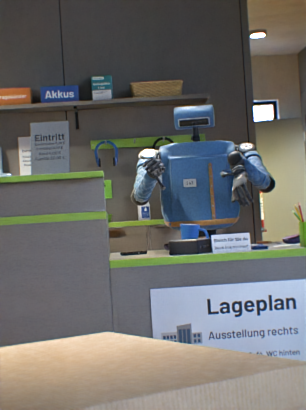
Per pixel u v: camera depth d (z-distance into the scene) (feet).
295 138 37.169
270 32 33.304
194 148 14.515
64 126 11.076
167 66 18.957
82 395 6.189
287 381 6.781
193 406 6.272
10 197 10.851
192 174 14.441
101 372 7.187
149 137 18.853
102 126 18.886
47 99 18.166
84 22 18.922
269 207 37.274
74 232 10.866
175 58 18.967
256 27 32.243
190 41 18.985
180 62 18.968
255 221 18.945
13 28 18.871
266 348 10.895
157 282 10.885
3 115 18.825
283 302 10.913
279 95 38.205
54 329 10.833
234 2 19.033
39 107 18.097
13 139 18.820
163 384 6.413
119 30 18.942
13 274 10.831
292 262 10.942
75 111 18.727
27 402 6.061
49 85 18.869
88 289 10.856
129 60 18.935
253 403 6.578
